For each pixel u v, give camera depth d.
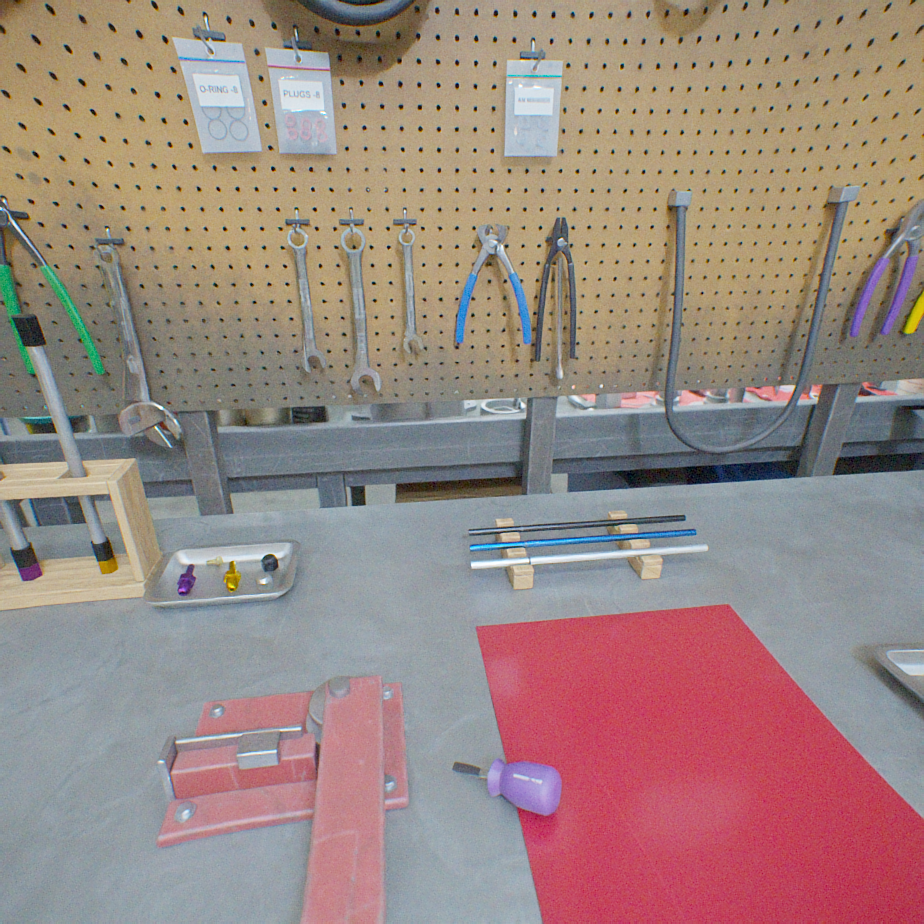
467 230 0.861
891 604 0.671
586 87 0.803
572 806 0.446
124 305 0.812
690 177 0.872
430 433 1.059
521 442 1.092
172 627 0.630
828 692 0.554
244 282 0.850
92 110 0.792
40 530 0.806
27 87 0.735
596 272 0.913
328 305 0.879
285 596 0.678
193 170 0.782
